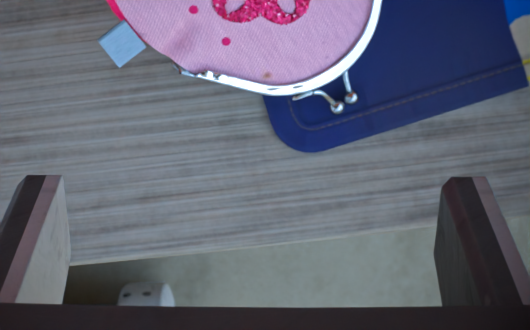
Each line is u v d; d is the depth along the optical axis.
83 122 0.387
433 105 0.377
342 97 0.379
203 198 0.383
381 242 1.220
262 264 1.226
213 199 0.383
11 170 0.387
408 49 0.378
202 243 0.382
